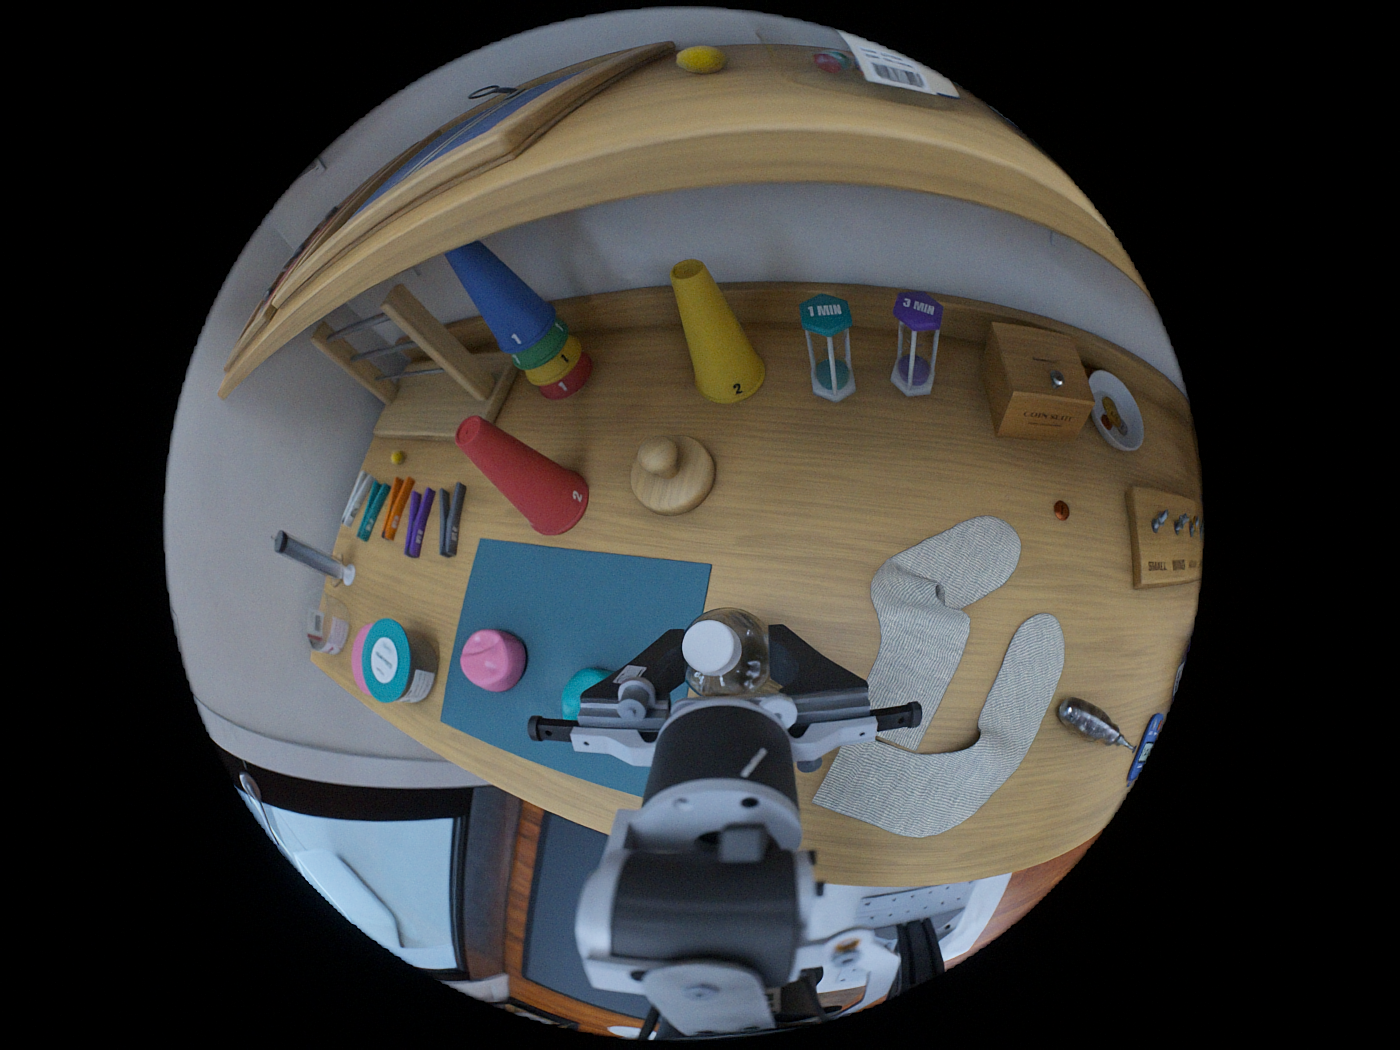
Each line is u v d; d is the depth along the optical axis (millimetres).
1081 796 228
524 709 425
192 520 328
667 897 90
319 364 560
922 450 403
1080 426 323
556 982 868
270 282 387
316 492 602
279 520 530
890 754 321
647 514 461
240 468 437
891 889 496
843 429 433
